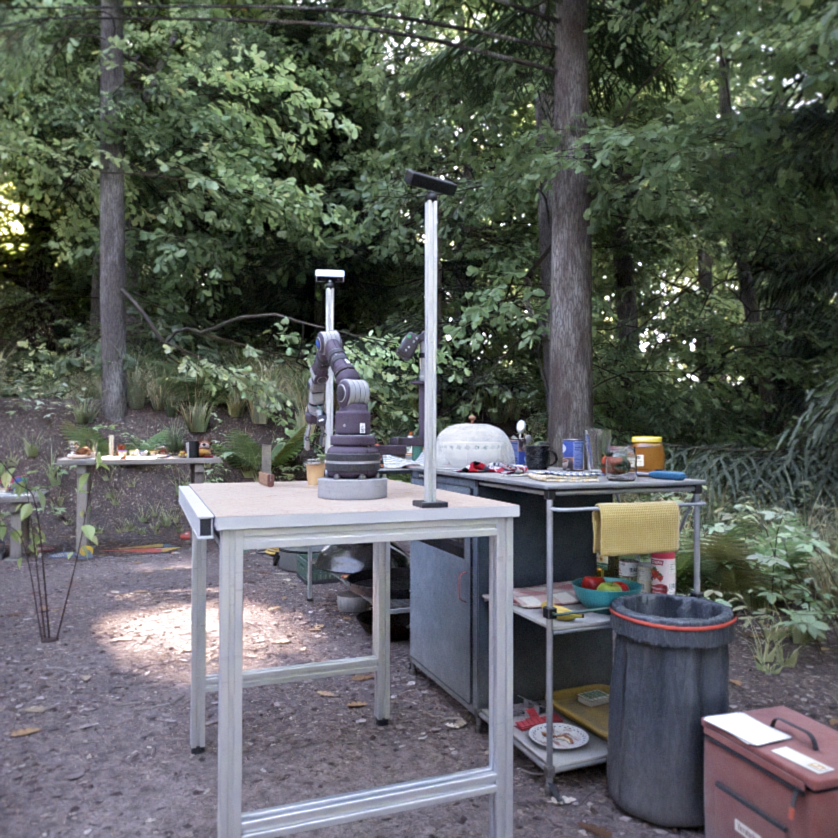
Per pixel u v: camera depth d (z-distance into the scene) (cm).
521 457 280.9
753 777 150.3
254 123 861.4
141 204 1069.4
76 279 1151.0
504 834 155.2
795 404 804.8
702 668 172.2
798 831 139.0
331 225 1109.9
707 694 172.6
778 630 328.3
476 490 227.4
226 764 133.1
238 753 133.9
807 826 137.2
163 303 823.0
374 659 230.9
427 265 151.9
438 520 149.5
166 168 735.2
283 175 1038.6
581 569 240.9
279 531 137.2
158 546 586.0
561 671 237.7
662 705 171.0
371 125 1064.9
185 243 810.7
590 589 200.1
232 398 815.6
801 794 137.4
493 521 154.1
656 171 455.9
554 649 236.7
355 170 1006.1
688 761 168.7
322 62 1022.9
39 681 270.0
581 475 198.2
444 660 248.1
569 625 190.4
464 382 848.1
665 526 195.1
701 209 932.6
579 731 206.2
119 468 724.7
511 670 155.3
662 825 170.6
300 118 915.7
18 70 699.5
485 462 257.1
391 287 1165.1
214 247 882.8
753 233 894.8
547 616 186.9
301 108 894.1
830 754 146.9
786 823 141.8
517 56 580.0
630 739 176.5
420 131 856.6
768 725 161.3
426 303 152.5
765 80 380.9
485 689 226.9
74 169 868.6
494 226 1203.3
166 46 973.7
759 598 377.4
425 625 265.0
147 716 237.5
